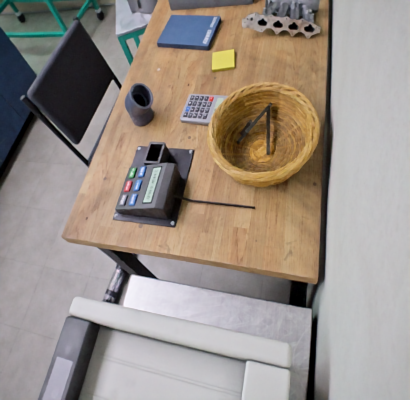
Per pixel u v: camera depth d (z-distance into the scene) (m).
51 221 1.854
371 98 0.376
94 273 1.644
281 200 0.786
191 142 0.929
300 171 0.812
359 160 0.422
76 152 1.299
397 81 0.274
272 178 0.709
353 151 0.473
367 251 0.337
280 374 0.469
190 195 0.846
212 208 0.814
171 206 0.824
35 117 2.320
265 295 1.423
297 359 0.738
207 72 1.051
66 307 1.589
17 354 1.527
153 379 0.538
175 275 1.550
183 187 0.857
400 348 0.215
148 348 0.563
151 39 1.195
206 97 0.974
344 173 0.544
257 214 0.781
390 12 0.314
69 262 1.704
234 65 1.040
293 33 1.029
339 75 0.742
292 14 1.028
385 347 0.247
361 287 0.350
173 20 1.191
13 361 1.516
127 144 0.976
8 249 1.826
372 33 0.394
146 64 1.133
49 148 2.138
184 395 0.518
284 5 1.046
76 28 1.224
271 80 0.976
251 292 1.441
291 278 0.723
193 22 1.160
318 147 0.834
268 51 1.037
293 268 0.705
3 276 1.748
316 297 0.863
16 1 2.835
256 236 0.756
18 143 2.222
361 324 0.334
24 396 1.431
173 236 0.800
